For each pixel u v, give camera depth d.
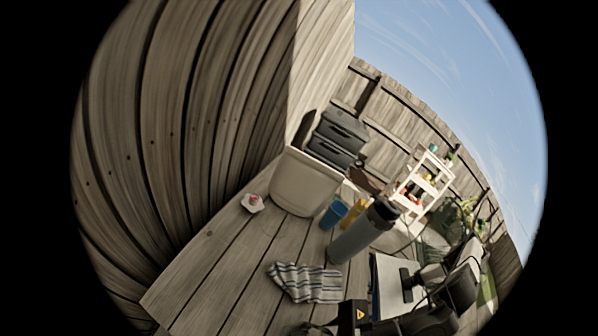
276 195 0.507
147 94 0.128
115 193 0.104
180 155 0.293
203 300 0.180
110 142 0.081
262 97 0.514
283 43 0.403
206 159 0.387
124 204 0.129
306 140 2.492
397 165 2.507
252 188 0.534
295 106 0.947
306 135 2.173
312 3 0.353
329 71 1.234
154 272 0.223
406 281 0.455
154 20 0.061
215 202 0.562
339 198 0.719
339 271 0.402
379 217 0.318
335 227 0.558
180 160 0.300
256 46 0.311
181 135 0.270
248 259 0.326
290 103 0.826
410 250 1.444
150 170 0.195
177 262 0.213
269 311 0.232
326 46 0.777
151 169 0.197
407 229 1.805
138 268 0.149
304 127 1.666
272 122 0.747
